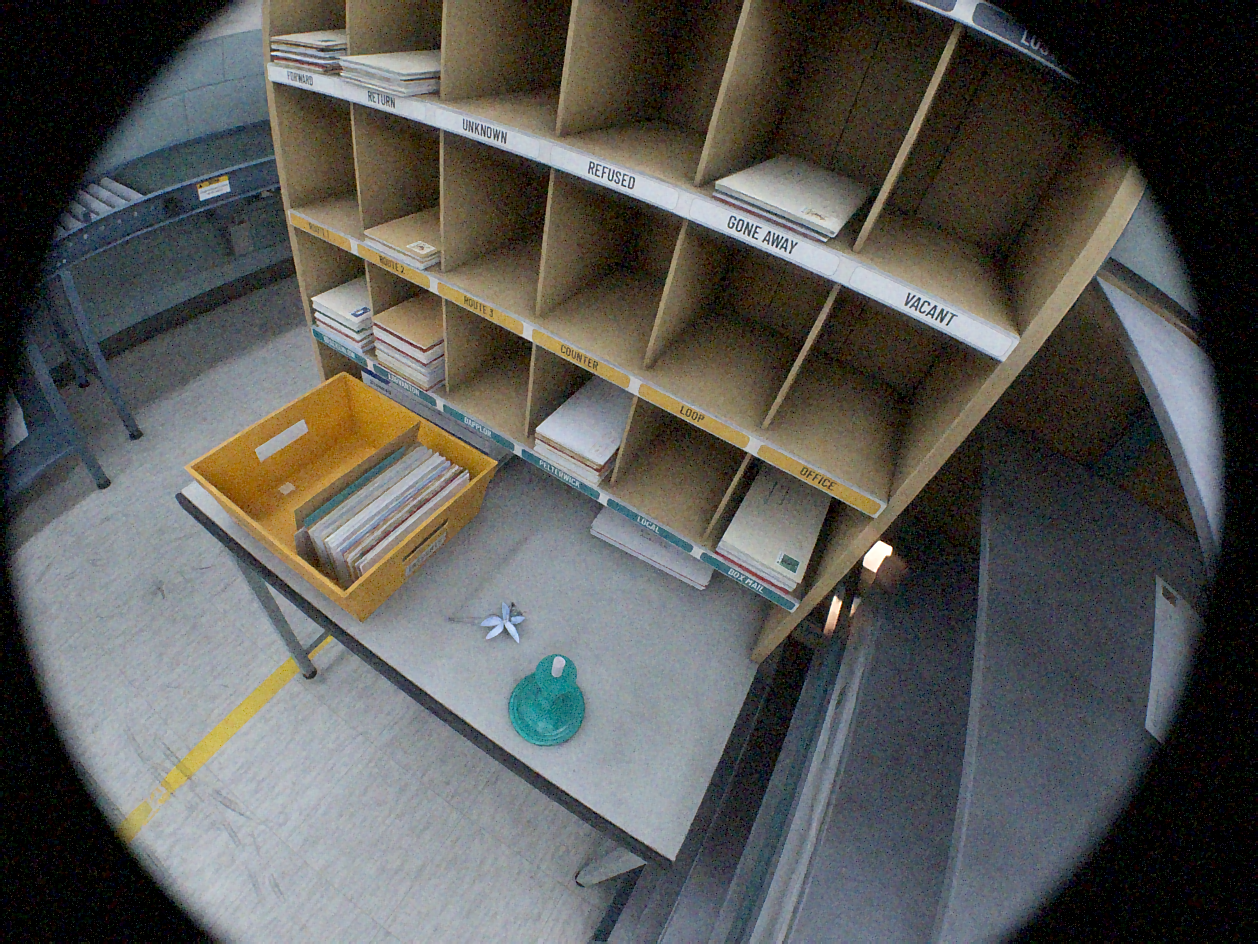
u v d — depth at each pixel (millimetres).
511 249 753
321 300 832
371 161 653
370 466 758
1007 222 524
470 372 845
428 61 557
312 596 745
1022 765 329
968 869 277
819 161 588
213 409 1972
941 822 487
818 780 633
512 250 751
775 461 569
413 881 1131
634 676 759
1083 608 443
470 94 552
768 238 440
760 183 458
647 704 735
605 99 524
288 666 1403
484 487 847
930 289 408
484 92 568
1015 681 376
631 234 752
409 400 937
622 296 718
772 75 476
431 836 1205
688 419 595
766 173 489
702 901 737
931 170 535
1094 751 343
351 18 516
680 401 586
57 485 1591
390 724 1363
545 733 674
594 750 680
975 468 727
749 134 507
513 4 527
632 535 907
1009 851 287
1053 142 456
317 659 1435
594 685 739
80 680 1220
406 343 768
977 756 330
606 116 542
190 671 1328
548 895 1167
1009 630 409
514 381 875
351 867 1121
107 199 1465
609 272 753
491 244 729
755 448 573
